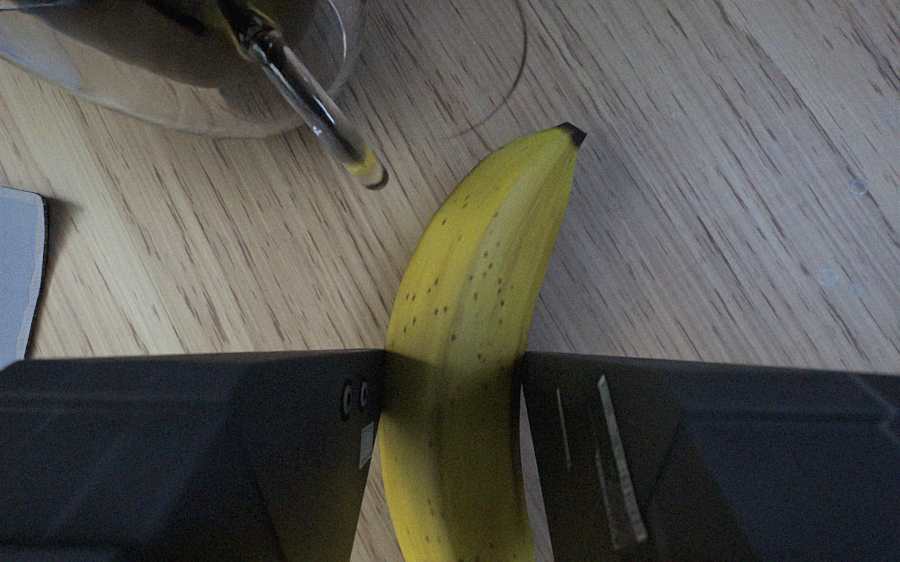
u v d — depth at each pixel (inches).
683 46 5.80
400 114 6.08
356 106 6.14
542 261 4.71
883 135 5.50
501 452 4.53
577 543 2.83
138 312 6.23
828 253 5.47
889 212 5.44
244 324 6.08
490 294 4.46
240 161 6.24
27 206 6.26
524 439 5.64
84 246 6.37
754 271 5.53
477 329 4.42
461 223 4.58
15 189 6.27
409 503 4.48
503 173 4.61
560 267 5.75
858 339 5.37
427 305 4.51
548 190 4.65
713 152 5.67
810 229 5.50
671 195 5.68
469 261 4.37
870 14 5.61
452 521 4.23
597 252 5.72
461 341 4.36
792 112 5.62
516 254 4.54
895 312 5.35
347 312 5.96
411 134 6.05
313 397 2.51
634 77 5.83
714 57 5.75
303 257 6.06
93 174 6.43
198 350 6.11
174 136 6.36
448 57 6.07
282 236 6.11
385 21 6.19
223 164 6.26
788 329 5.45
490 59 6.02
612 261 5.69
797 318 5.45
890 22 5.58
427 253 4.77
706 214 5.63
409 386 4.50
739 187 5.61
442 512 4.22
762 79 5.68
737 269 5.55
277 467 2.01
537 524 5.56
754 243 5.55
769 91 5.66
